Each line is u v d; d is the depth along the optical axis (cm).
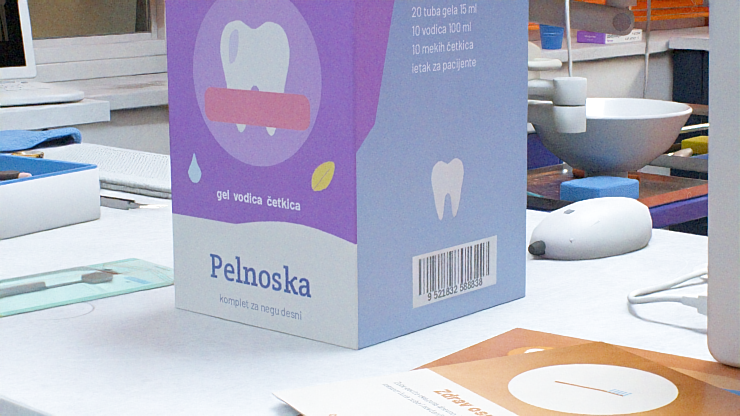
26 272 103.8
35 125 207.2
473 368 77.2
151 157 152.1
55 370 80.0
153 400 74.6
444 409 70.5
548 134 199.5
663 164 295.9
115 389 76.5
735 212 75.9
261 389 76.3
